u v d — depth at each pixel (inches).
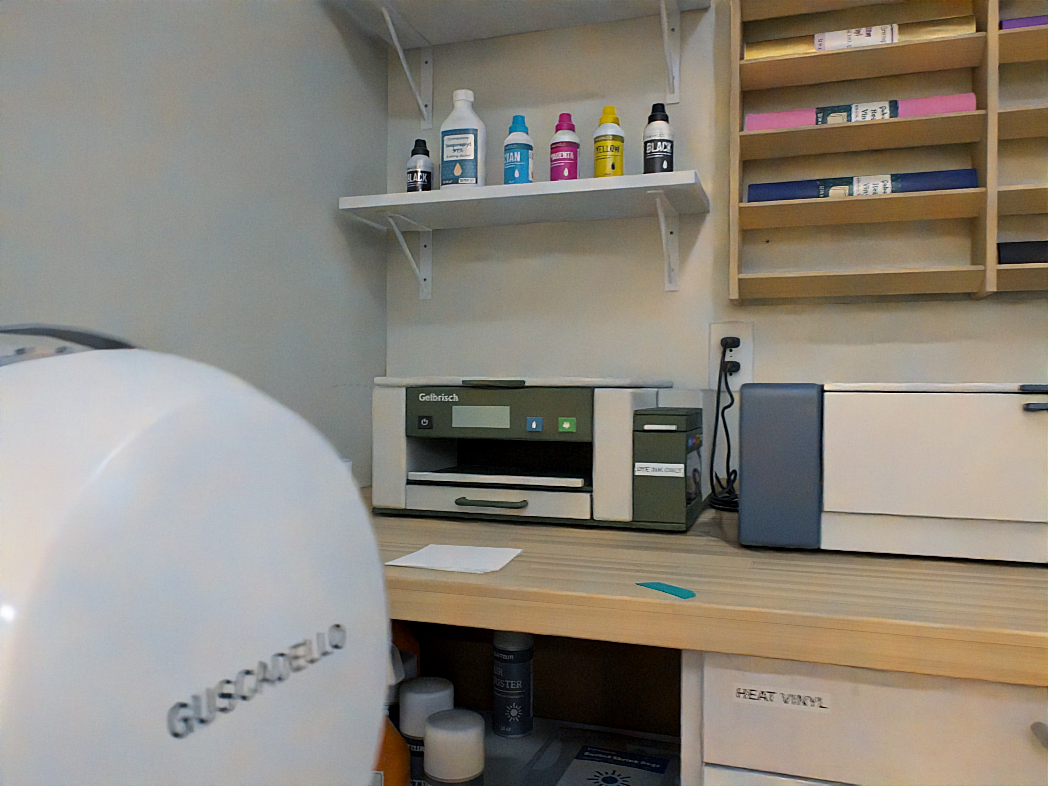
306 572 8.53
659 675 51.25
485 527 38.67
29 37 31.57
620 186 45.83
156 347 37.95
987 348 47.09
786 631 24.33
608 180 46.05
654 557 31.96
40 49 32.04
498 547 33.80
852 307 49.36
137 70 36.75
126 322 36.24
